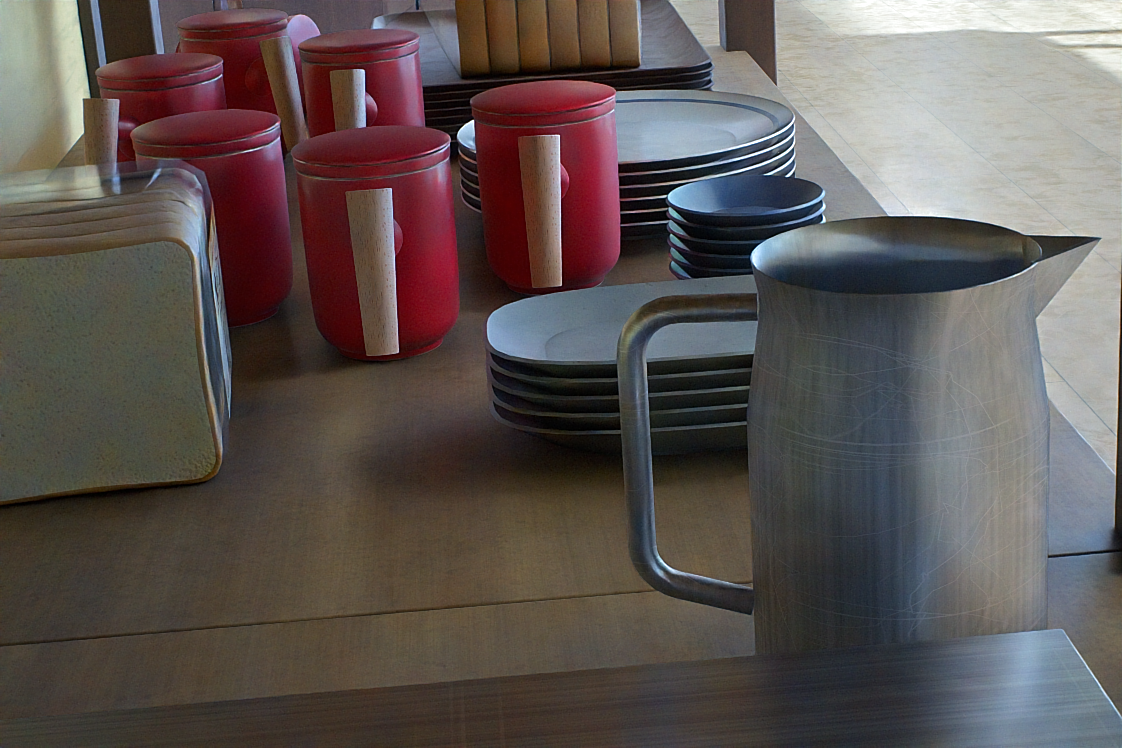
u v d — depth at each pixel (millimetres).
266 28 1553
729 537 850
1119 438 818
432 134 1100
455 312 1117
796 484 642
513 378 961
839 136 2744
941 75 3103
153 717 590
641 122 1431
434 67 1685
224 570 852
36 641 799
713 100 1436
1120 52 3186
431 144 1080
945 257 690
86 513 923
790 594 658
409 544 865
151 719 588
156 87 1353
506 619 789
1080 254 642
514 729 569
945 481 625
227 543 879
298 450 984
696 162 1285
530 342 974
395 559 851
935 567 633
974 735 549
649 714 572
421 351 1112
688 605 790
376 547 865
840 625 648
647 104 1452
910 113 2855
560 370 919
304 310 1211
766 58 1958
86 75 2084
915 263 695
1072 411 1690
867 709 566
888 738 550
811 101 2980
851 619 645
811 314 624
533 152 1123
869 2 3826
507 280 1209
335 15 3407
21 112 1768
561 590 811
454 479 934
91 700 747
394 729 573
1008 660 589
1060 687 571
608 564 832
